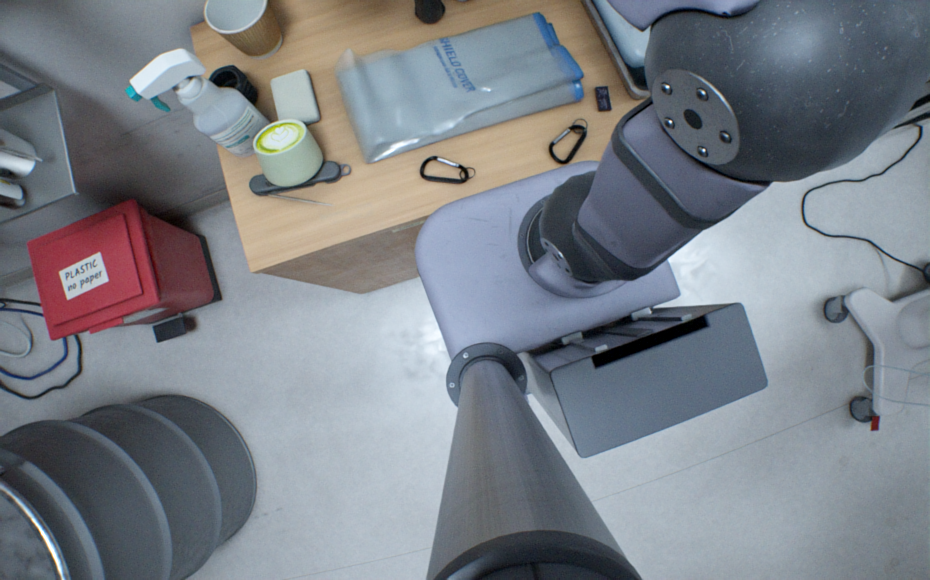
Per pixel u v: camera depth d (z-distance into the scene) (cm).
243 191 77.7
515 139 76.4
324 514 164.0
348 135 77.4
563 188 42.9
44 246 123.8
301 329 167.2
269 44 75.0
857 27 11.2
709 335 41.3
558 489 12.9
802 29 11.5
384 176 76.9
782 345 160.6
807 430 158.7
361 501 163.7
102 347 169.9
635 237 29.2
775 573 156.6
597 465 161.3
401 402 164.8
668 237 25.5
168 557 109.4
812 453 158.2
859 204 161.6
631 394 41.3
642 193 24.3
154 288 123.6
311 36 78.6
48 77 79.4
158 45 82.1
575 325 55.4
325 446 165.1
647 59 16.4
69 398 169.6
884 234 160.7
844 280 160.6
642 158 21.8
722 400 40.9
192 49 86.7
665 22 14.6
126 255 122.6
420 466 163.6
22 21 66.9
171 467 124.1
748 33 12.3
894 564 154.9
